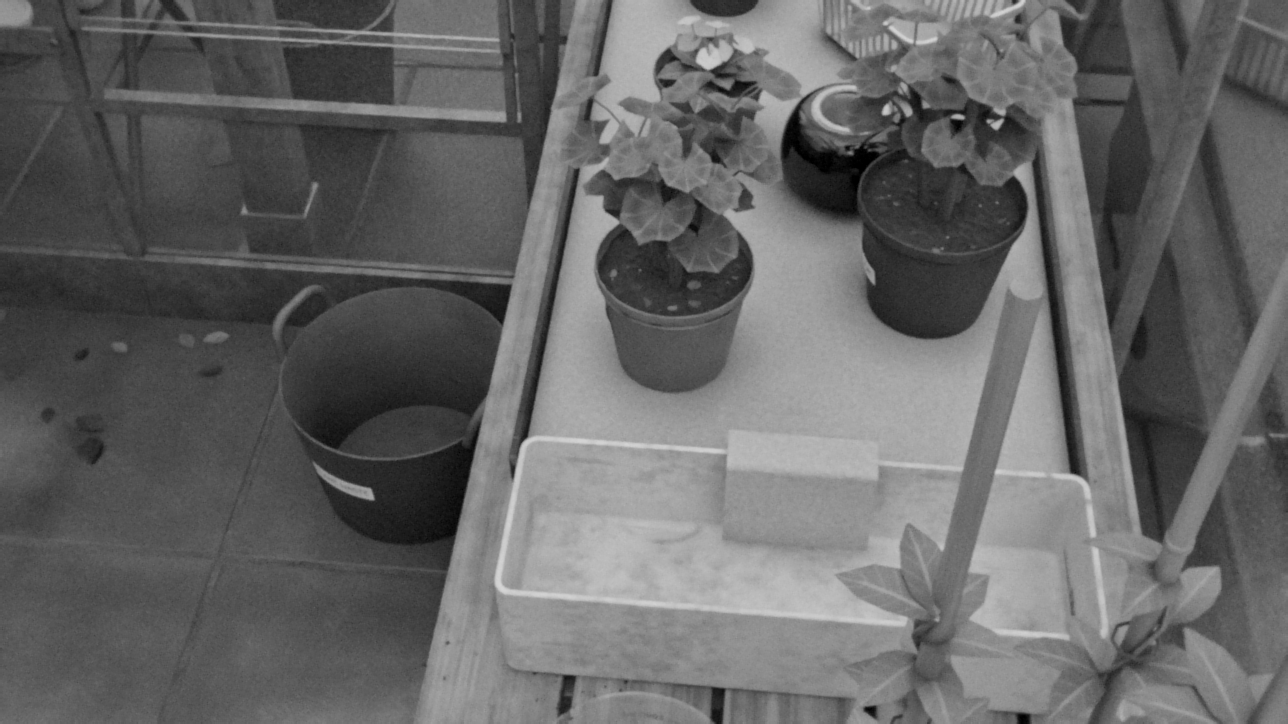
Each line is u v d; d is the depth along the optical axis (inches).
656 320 42.34
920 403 45.17
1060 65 41.48
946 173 46.40
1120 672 22.13
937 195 45.75
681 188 37.72
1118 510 42.99
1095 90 108.09
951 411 44.95
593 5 60.42
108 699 74.35
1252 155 58.63
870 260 46.00
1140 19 92.51
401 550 80.47
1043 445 44.04
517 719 38.48
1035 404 45.13
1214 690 16.29
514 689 39.08
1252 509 74.48
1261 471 72.41
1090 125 105.35
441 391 86.59
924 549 18.65
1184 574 21.46
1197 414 69.59
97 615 77.71
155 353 90.39
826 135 49.13
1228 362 66.15
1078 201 52.16
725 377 45.92
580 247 49.94
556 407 45.11
